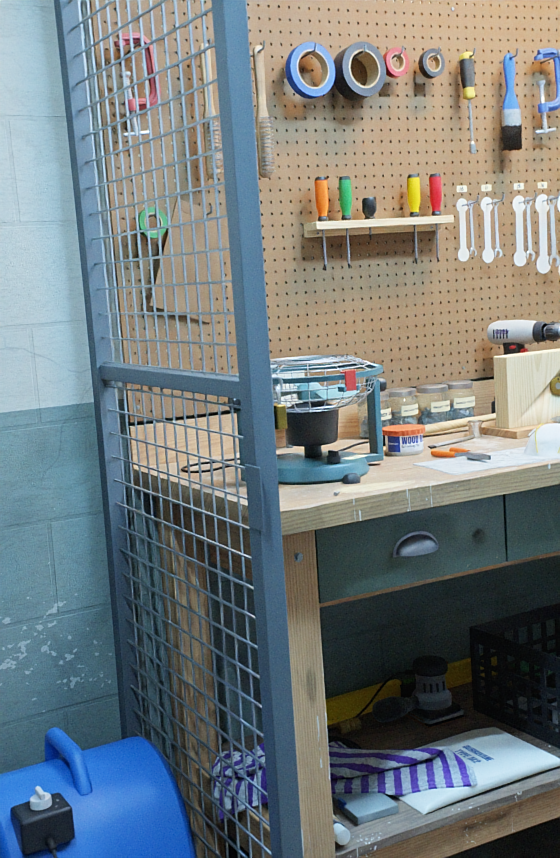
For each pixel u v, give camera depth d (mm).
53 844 1913
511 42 2809
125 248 2378
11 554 2345
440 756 2350
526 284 2905
